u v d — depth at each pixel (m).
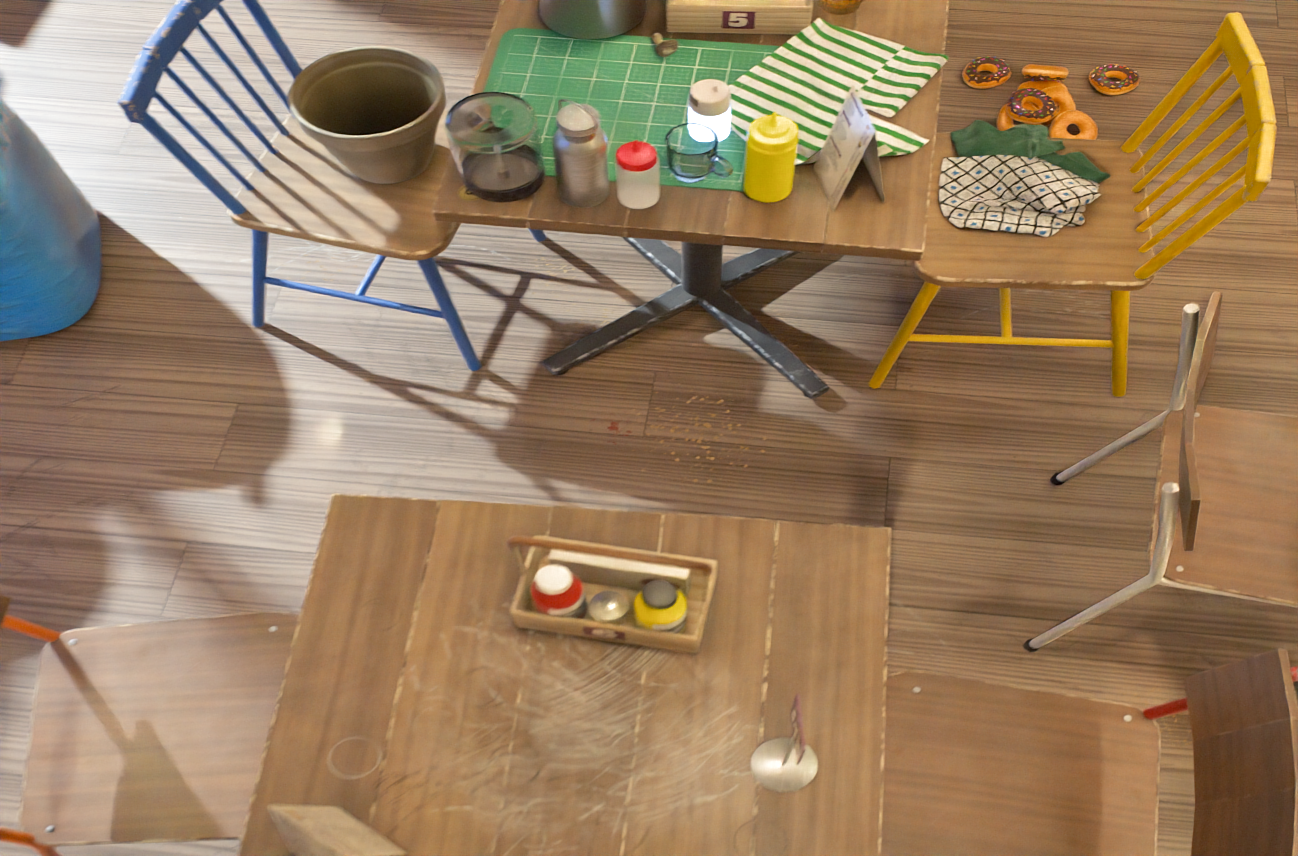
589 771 1.686
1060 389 2.798
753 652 1.760
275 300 2.961
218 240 3.049
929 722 2.004
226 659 2.080
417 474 2.733
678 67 2.286
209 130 3.218
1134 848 1.905
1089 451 2.722
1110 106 3.188
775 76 2.266
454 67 3.303
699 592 1.798
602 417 2.790
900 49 2.296
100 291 2.984
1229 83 3.216
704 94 2.106
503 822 1.657
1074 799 1.942
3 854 2.369
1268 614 2.538
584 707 1.728
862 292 2.934
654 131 2.214
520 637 1.778
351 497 1.889
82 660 2.085
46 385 2.863
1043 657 2.506
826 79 2.264
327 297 2.961
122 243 3.051
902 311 2.906
